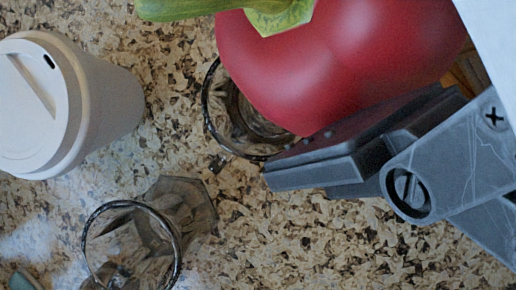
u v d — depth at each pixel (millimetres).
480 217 62
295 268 342
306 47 102
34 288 369
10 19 356
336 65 100
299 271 342
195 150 343
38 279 381
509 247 59
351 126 88
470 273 322
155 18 95
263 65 111
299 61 104
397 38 89
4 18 357
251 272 348
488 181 52
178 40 336
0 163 229
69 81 221
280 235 341
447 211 60
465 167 54
